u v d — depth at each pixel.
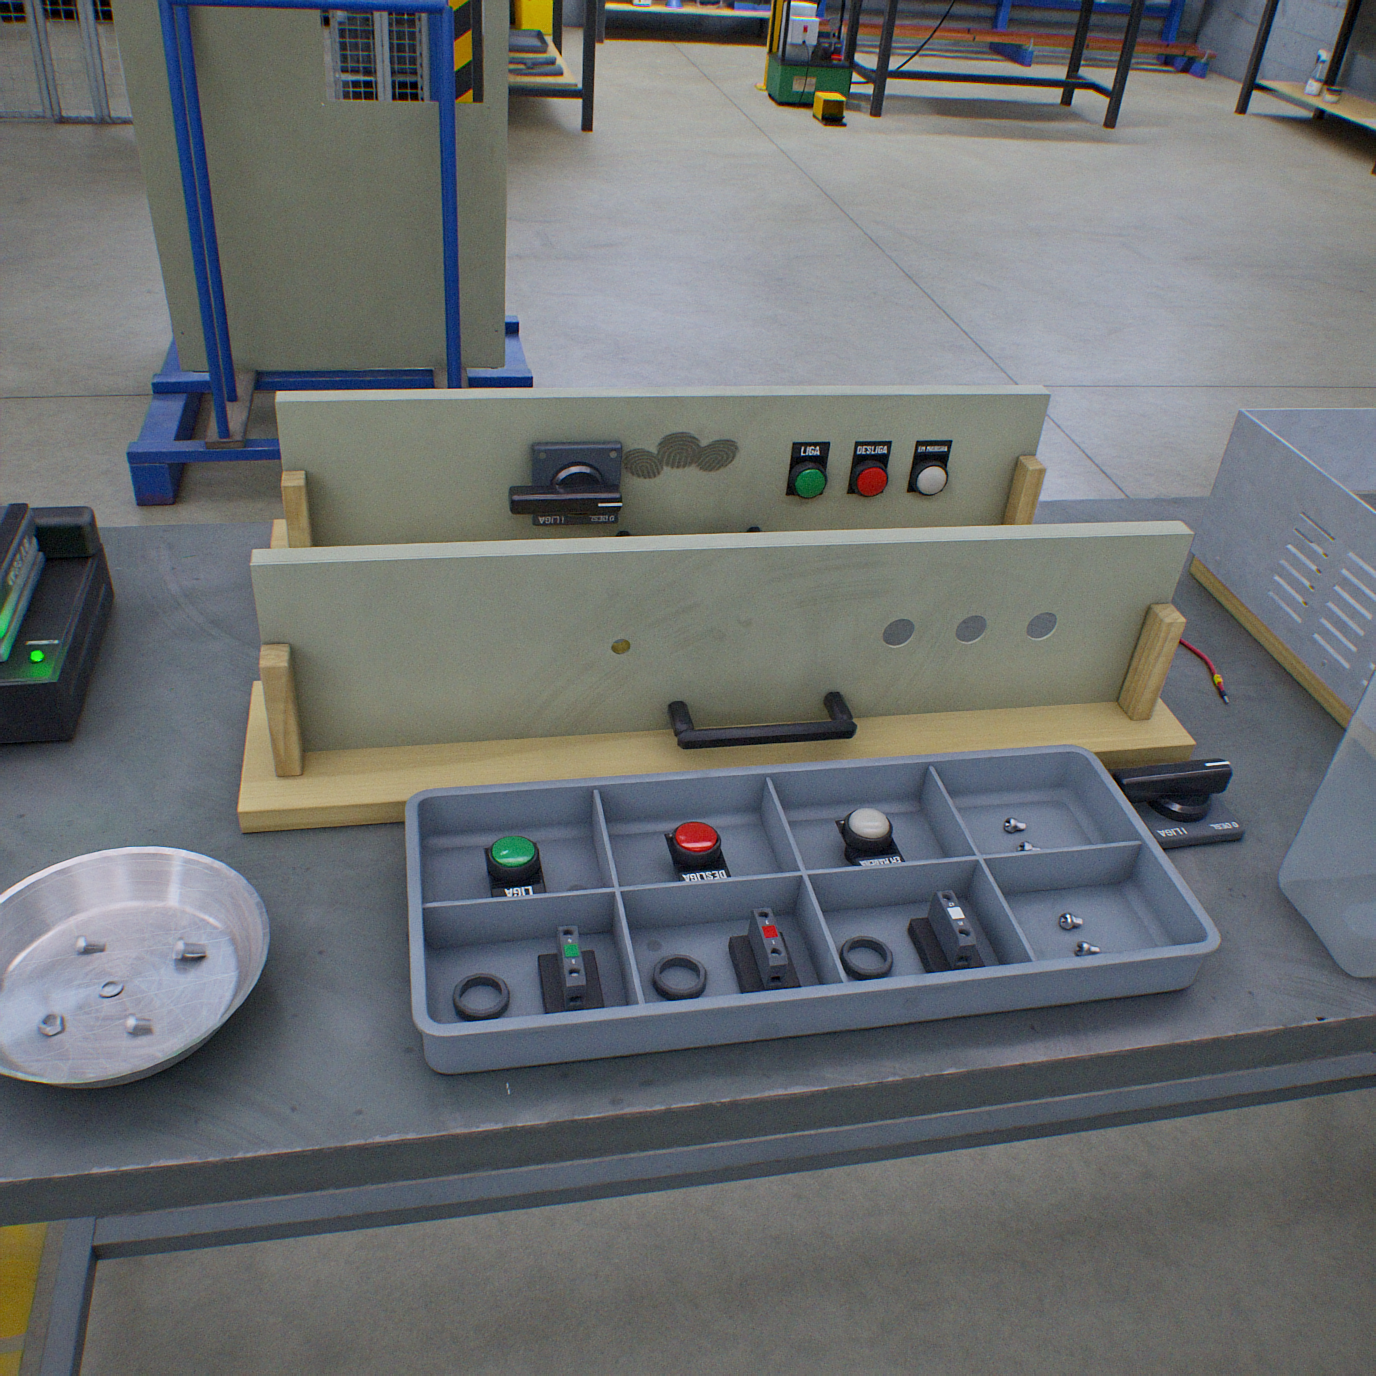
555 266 4.214
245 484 2.849
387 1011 0.648
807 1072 0.637
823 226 4.829
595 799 0.738
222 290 2.696
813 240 4.671
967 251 4.712
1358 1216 1.548
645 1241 1.461
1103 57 8.848
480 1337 1.356
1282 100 8.064
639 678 0.795
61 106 5.569
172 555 0.985
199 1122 0.587
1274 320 4.357
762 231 4.714
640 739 0.814
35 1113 0.583
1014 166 5.890
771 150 5.762
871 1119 0.655
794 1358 1.362
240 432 2.723
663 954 0.688
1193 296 4.498
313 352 2.989
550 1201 1.352
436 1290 1.394
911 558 0.781
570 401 0.911
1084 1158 1.593
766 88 6.741
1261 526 0.986
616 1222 1.478
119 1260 1.390
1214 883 0.771
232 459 2.715
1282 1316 1.436
